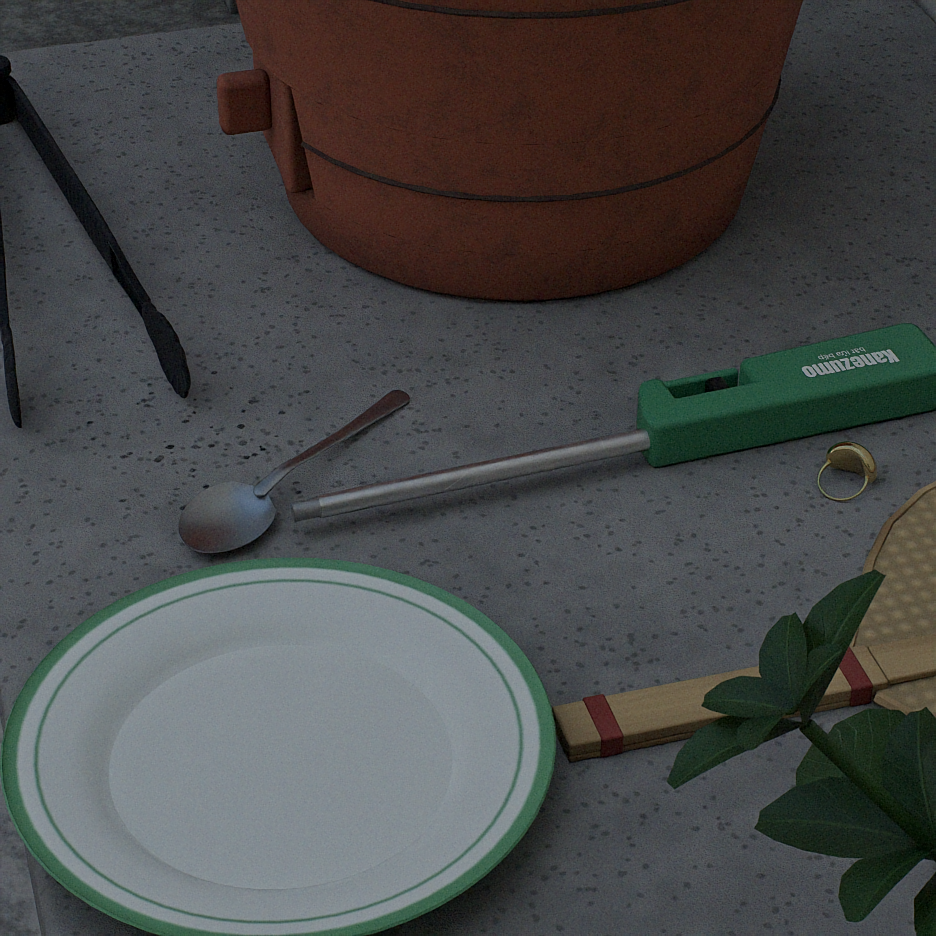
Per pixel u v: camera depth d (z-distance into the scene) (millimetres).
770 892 740
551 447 896
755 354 973
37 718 773
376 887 718
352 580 829
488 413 939
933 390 933
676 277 1018
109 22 2146
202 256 1028
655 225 985
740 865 749
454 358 969
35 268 1019
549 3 882
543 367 964
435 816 753
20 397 945
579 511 890
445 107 923
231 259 1026
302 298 1003
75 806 744
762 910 734
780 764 785
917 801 387
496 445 922
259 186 1075
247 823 751
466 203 958
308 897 715
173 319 989
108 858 726
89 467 909
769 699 376
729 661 825
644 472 909
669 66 921
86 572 860
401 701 796
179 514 887
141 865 726
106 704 785
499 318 992
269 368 962
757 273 1021
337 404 943
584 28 893
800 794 395
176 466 910
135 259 1026
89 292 1005
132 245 1035
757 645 832
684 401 909
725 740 374
